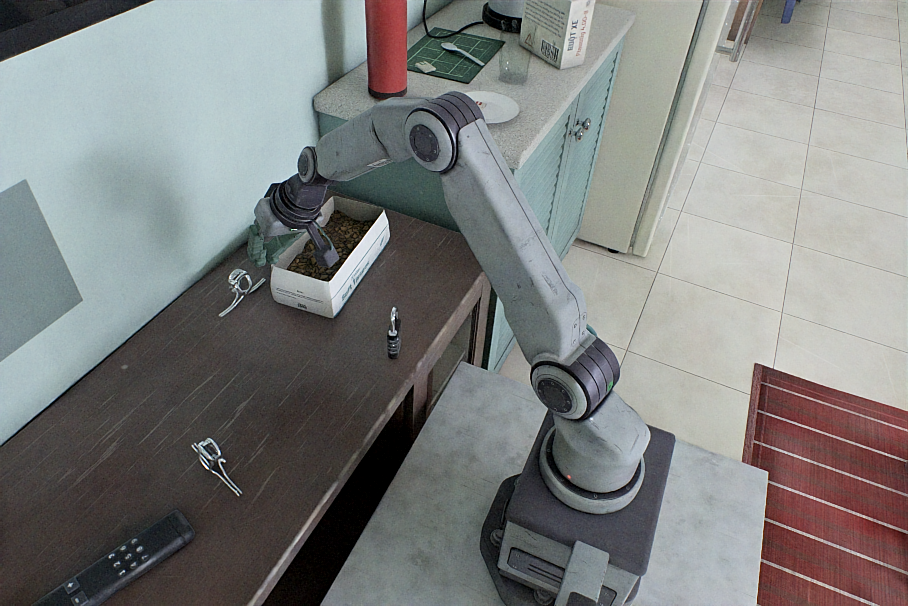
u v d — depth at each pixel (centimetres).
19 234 80.0
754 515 100.0
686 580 92.1
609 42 151.7
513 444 107.3
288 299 107.9
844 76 340.5
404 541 94.3
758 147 281.7
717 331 198.4
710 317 202.8
